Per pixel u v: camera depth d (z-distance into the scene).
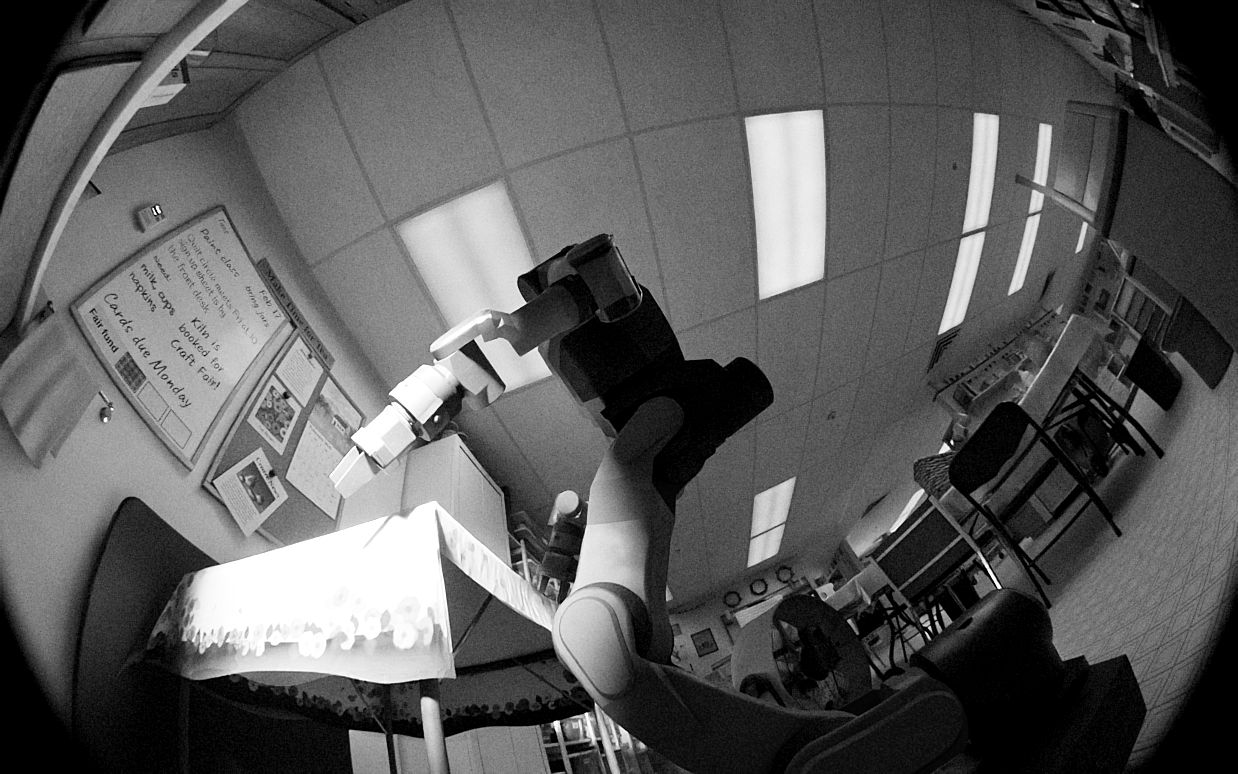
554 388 2.420
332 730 0.623
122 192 0.402
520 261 1.878
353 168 1.342
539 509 3.141
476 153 1.494
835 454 4.086
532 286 0.792
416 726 0.770
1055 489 2.105
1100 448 1.413
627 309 0.600
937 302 3.017
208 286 0.837
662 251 2.050
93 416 0.332
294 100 1.036
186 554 0.494
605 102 1.498
